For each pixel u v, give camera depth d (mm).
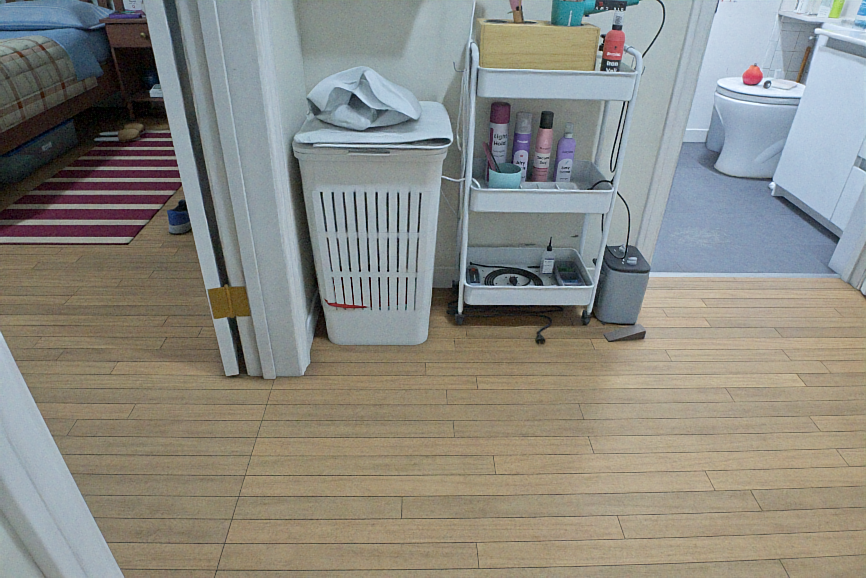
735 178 2949
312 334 1682
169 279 1957
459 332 1737
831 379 1583
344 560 1093
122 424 1377
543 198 1502
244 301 1405
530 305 1860
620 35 1306
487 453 1333
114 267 2018
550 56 1404
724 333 1763
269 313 1429
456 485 1252
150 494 1207
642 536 1151
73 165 2877
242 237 1298
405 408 1453
